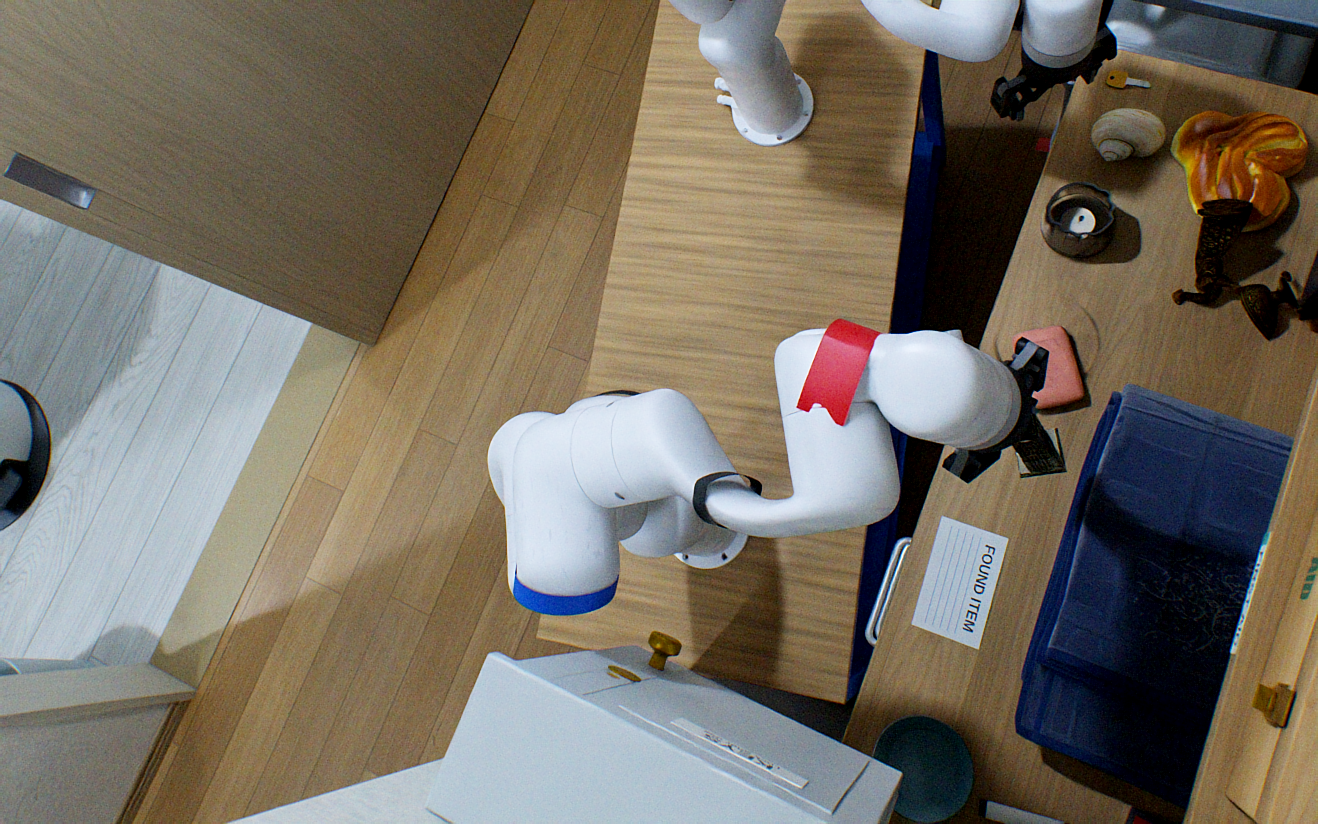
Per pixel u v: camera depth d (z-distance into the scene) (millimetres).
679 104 1786
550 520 908
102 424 2678
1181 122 1397
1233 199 1305
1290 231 1329
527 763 760
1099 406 1325
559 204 2548
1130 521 1191
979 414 770
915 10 1126
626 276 1722
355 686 2340
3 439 2613
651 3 2641
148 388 2675
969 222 2300
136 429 2651
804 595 1522
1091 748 1160
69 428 2697
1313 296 1233
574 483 905
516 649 2278
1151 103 1413
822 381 795
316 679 2365
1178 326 1329
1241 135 1329
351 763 2295
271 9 1953
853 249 1645
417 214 2543
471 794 763
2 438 2611
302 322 2624
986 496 1326
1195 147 1343
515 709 772
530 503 919
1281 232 1331
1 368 2798
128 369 2705
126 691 2263
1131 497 1198
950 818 1240
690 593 1560
